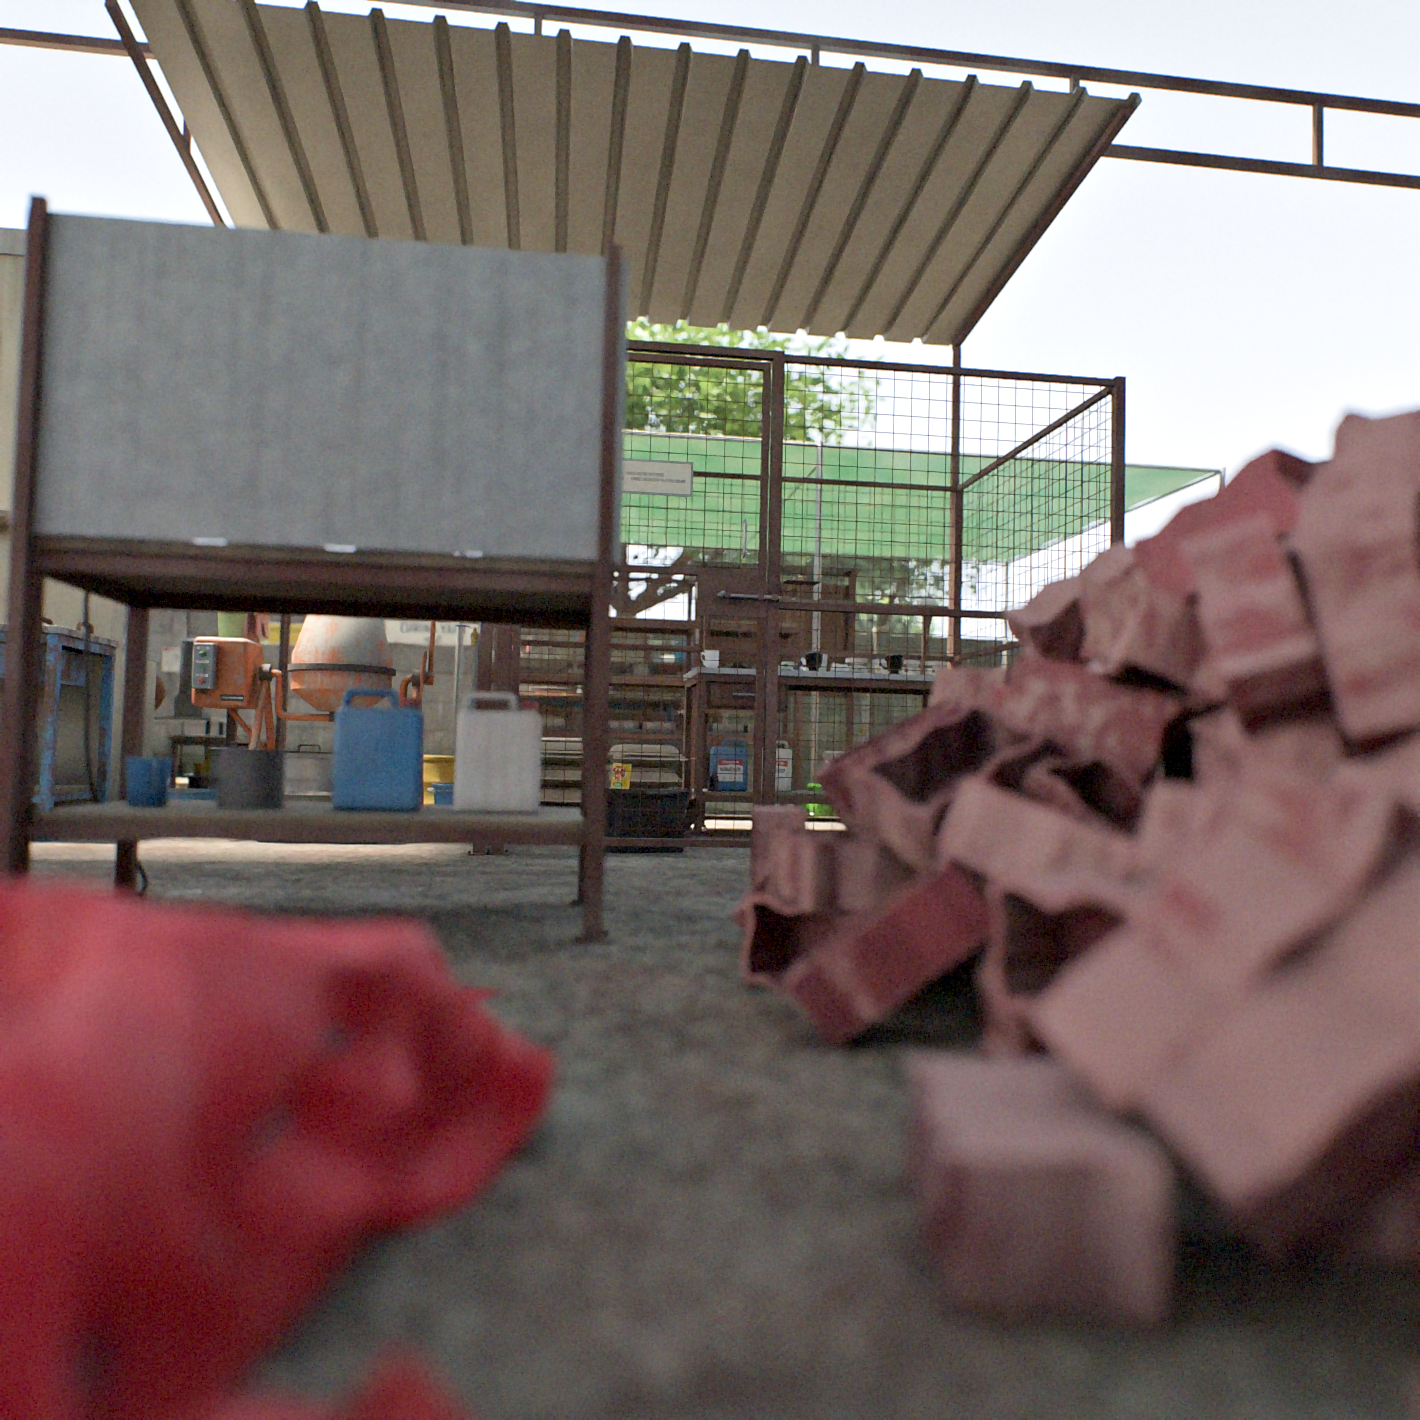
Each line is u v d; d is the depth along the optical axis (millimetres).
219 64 4616
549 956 2171
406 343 2339
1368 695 1240
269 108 4871
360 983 864
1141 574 2016
